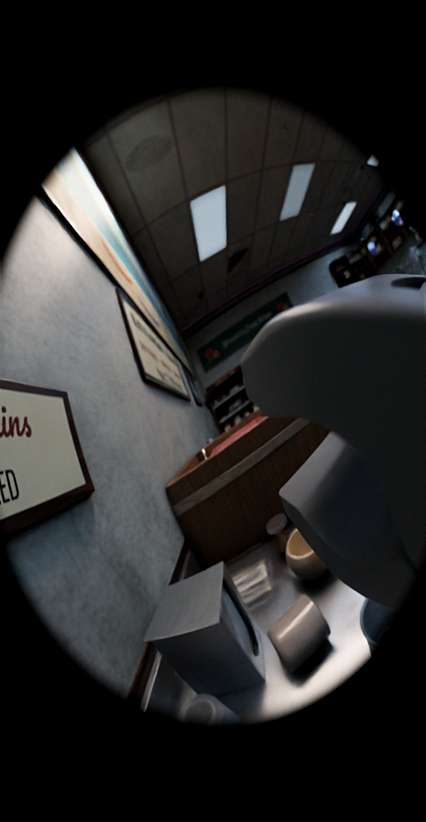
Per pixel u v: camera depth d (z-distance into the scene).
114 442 0.435
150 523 0.443
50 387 0.270
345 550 0.052
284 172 2.106
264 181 2.182
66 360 0.340
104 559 0.252
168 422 0.957
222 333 4.917
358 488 0.070
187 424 1.389
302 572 0.306
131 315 0.942
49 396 0.247
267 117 1.221
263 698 0.154
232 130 1.321
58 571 0.157
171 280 3.170
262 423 0.602
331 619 0.217
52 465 0.212
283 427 0.598
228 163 1.729
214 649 0.191
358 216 3.876
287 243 3.997
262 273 4.733
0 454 0.122
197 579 0.282
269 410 0.075
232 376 4.865
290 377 0.053
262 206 2.655
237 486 0.596
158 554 0.411
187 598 0.247
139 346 0.898
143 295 1.514
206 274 3.595
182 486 0.603
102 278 0.706
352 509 0.065
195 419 1.834
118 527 0.325
